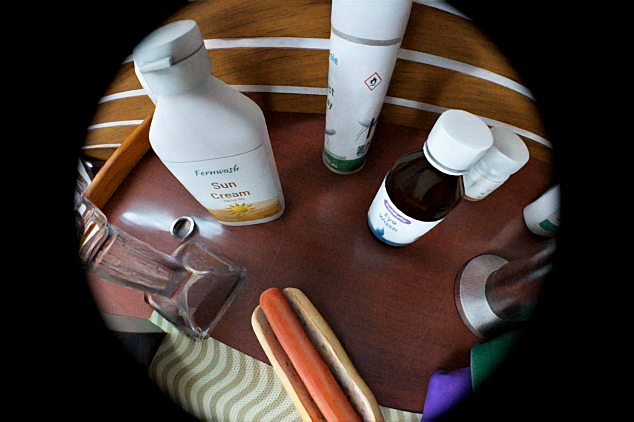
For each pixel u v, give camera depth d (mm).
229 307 175
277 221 213
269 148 139
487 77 201
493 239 207
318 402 118
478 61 186
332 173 242
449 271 192
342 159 221
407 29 180
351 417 111
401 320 173
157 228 206
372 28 112
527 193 236
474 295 166
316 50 213
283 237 205
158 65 69
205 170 127
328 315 174
